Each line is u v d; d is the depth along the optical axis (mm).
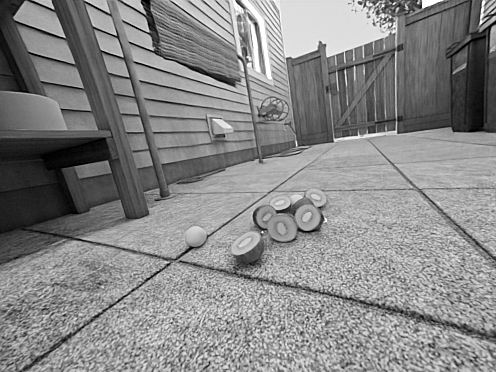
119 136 611
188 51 1082
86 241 534
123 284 307
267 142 2887
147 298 268
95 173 990
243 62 1662
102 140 590
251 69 2536
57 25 915
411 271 245
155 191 1170
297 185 782
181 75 1519
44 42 875
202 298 252
